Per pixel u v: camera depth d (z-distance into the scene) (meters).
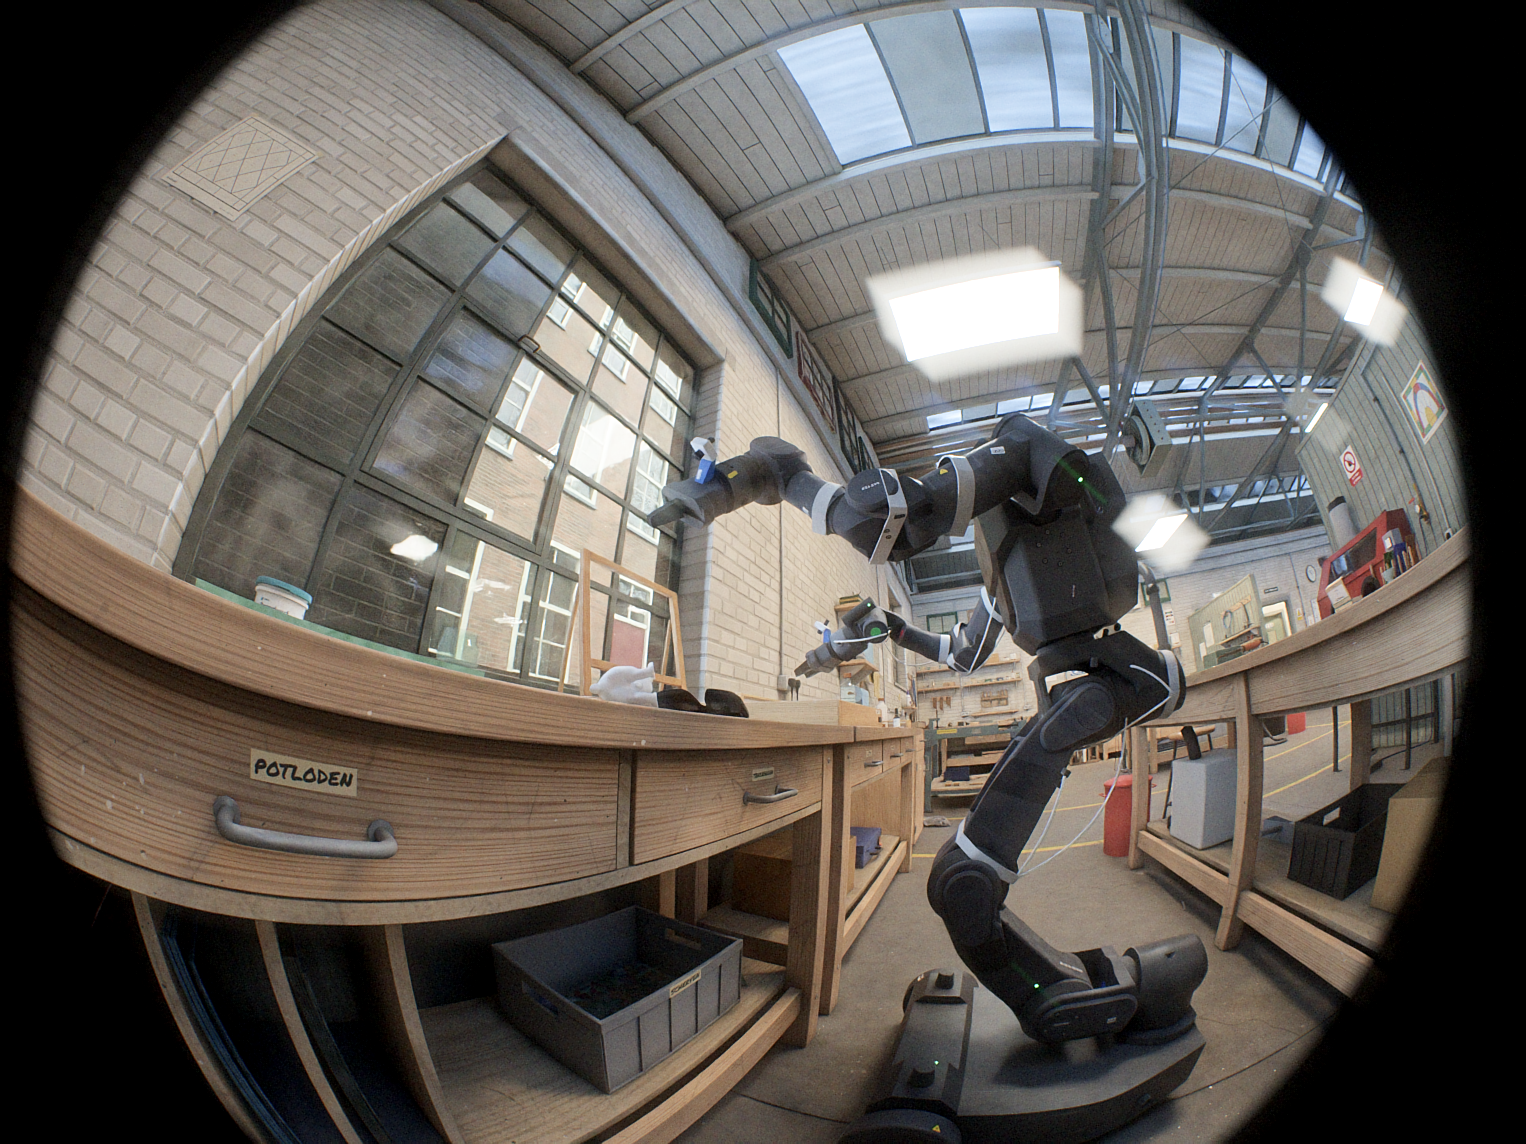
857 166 1.935
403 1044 0.157
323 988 0.205
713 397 2.017
